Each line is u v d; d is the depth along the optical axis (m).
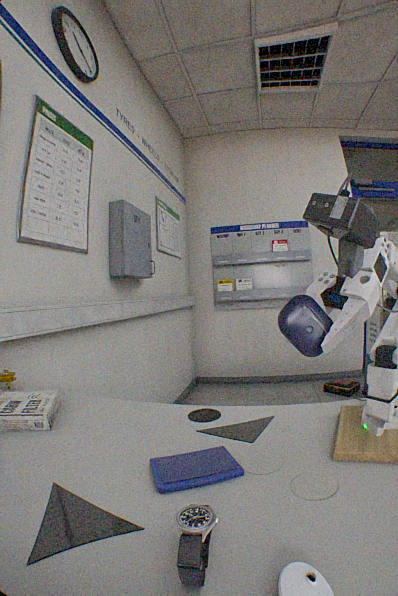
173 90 2.048
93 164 1.255
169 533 0.208
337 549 0.174
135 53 1.537
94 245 1.298
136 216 1.562
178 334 2.546
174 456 0.350
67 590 0.156
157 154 2.165
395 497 0.215
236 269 2.911
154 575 0.164
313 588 0.142
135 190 1.762
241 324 2.928
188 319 2.900
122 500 0.258
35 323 0.830
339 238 0.267
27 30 0.749
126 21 1.300
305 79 1.777
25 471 0.288
